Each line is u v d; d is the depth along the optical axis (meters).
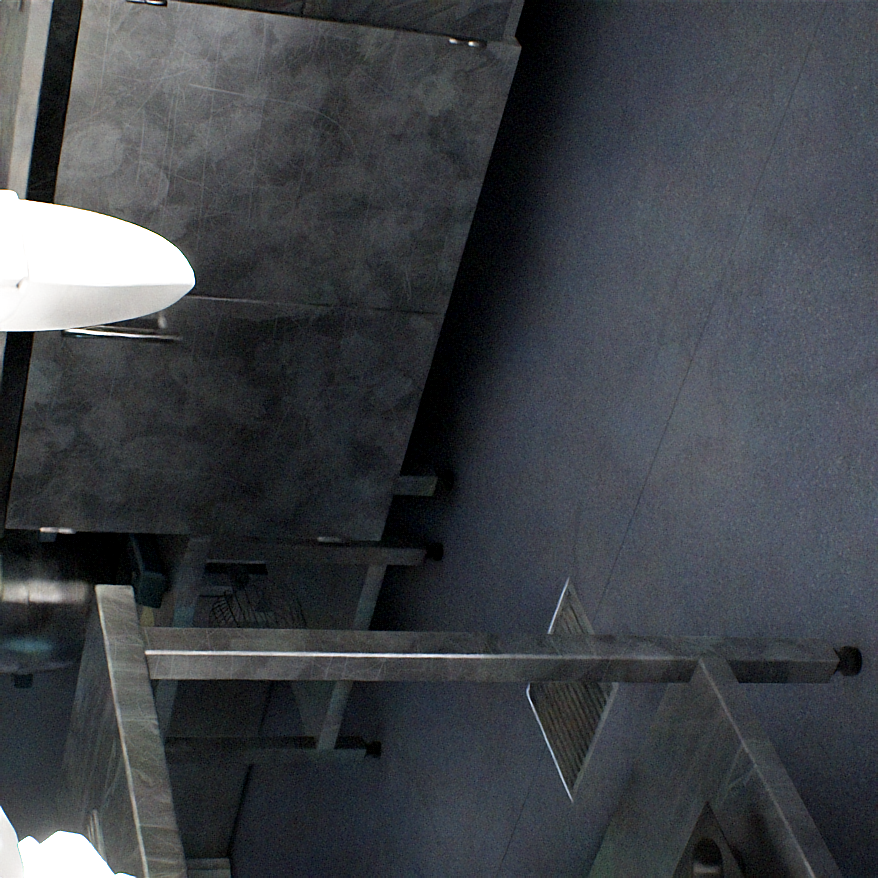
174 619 3.433
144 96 2.784
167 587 3.474
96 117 2.785
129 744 1.755
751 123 2.517
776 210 2.444
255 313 3.062
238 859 4.868
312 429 3.232
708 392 2.594
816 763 2.290
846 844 2.220
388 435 3.282
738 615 2.487
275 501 3.307
